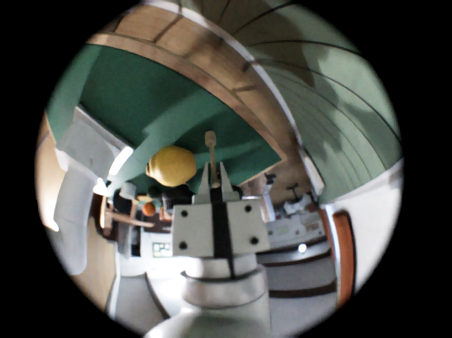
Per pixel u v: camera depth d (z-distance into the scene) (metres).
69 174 0.064
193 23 0.224
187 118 0.165
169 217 0.452
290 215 5.940
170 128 0.175
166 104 0.136
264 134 0.215
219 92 0.135
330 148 0.355
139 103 0.121
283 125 0.998
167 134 0.185
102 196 1.135
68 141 0.056
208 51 0.417
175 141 0.203
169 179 0.171
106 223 0.605
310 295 0.607
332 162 0.405
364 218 0.138
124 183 0.302
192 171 0.197
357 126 0.105
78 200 0.073
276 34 0.109
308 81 0.198
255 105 0.804
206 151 0.241
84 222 0.075
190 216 0.083
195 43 0.356
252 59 0.407
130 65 0.067
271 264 3.109
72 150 0.065
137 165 0.244
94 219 0.786
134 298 0.802
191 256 0.061
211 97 0.140
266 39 0.160
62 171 0.208
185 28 0.247
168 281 2.399
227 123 0.185
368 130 0.070
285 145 1.283
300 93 0.318
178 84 0.114
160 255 3.188
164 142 0.200
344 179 0.306
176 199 0.235
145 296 1.084
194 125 0.179
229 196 0.107
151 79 0.097
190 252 0.063
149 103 0.127
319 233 3.918
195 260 0.059
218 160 0.274
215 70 0.541
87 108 0.078
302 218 5.230
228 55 0.450
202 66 0.506
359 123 0.093
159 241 3.540
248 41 0.243
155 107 0.135
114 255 1.557
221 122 0.181
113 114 0.116
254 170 0.339
